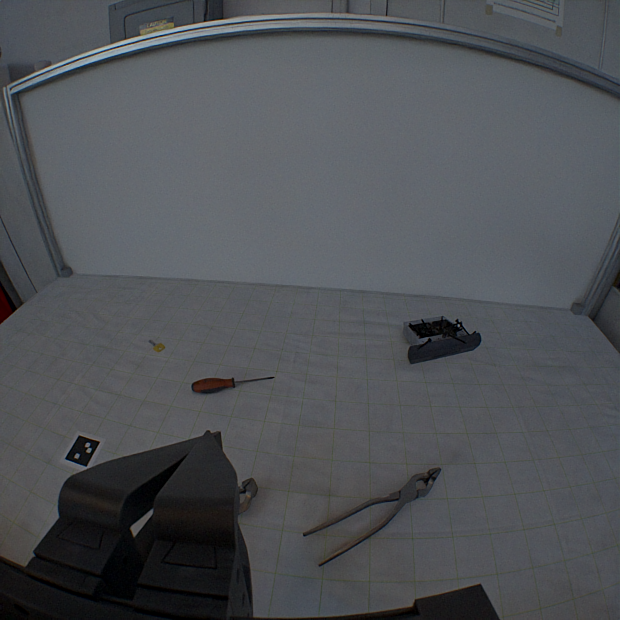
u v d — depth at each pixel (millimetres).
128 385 515
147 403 485
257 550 308
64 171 672
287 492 374
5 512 282
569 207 579
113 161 652
